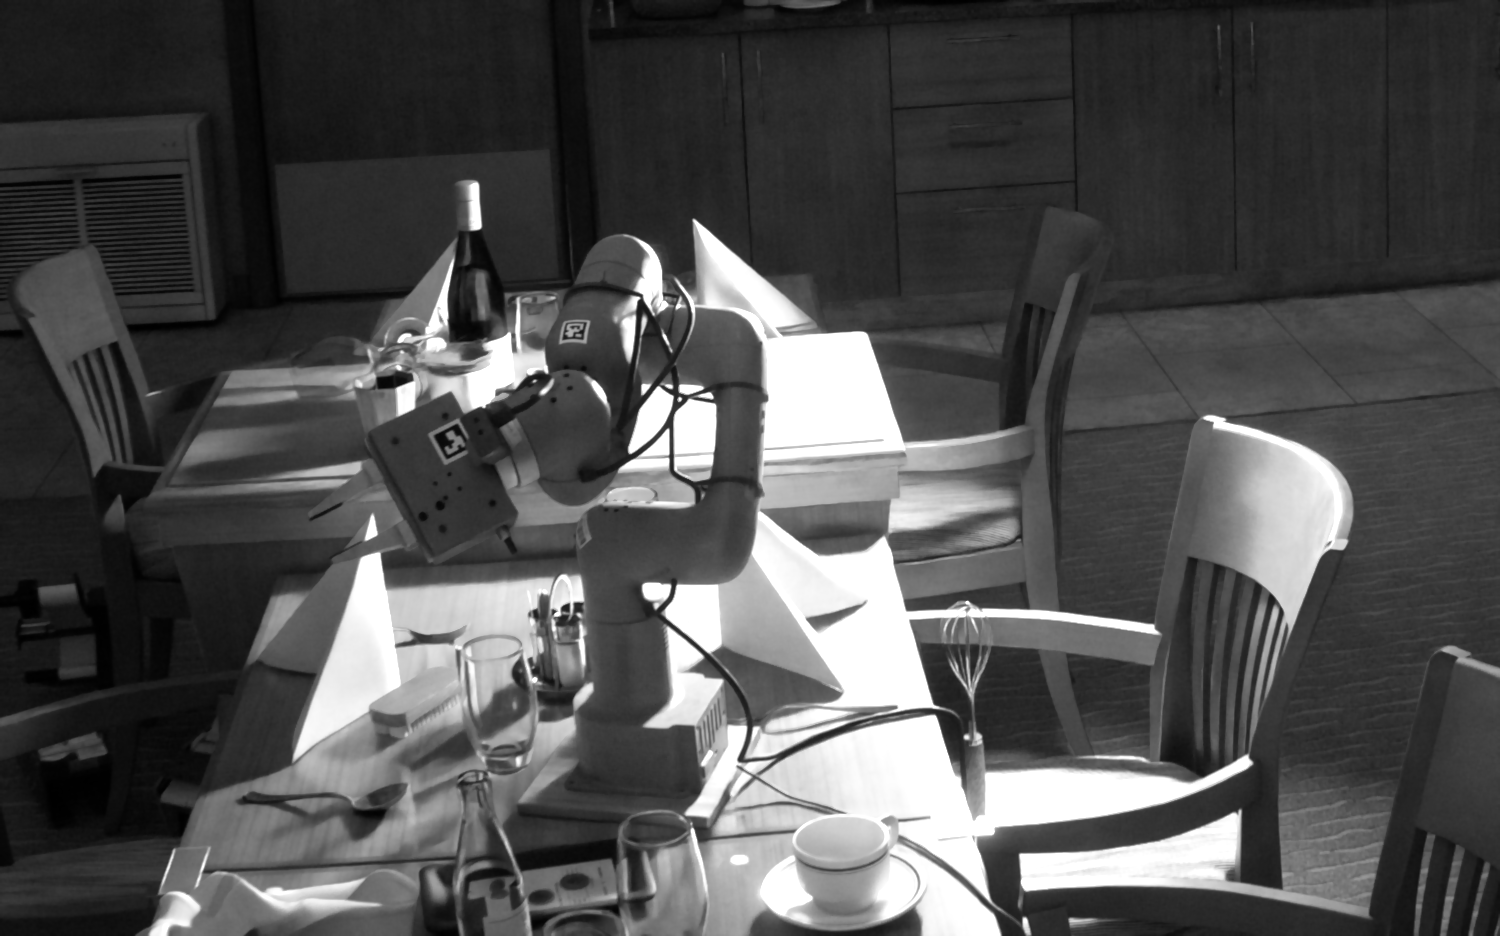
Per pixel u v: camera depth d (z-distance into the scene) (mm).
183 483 2658
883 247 6187
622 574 2110
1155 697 2787
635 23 5965
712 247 3637
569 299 2099
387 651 2338
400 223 6594
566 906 1905
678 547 2102
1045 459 3565
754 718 2313
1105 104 6274
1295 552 2607
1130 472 5142
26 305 3364
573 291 2102
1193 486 2791
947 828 2085
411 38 6528
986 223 6244
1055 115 6245
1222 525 2748
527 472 1935
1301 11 6366
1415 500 4931
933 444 3446
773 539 2529
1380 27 6427
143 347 6052
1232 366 5907
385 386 2822
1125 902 2146
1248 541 2707
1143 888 2146
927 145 6174
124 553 3361
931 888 1977
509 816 2091
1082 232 3799
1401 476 5080
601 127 5961
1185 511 2791
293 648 2379
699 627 2547
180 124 6185
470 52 6575
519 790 2145
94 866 2405
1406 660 4123
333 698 2250
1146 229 6353
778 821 2098
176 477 2676
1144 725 3883
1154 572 4564
